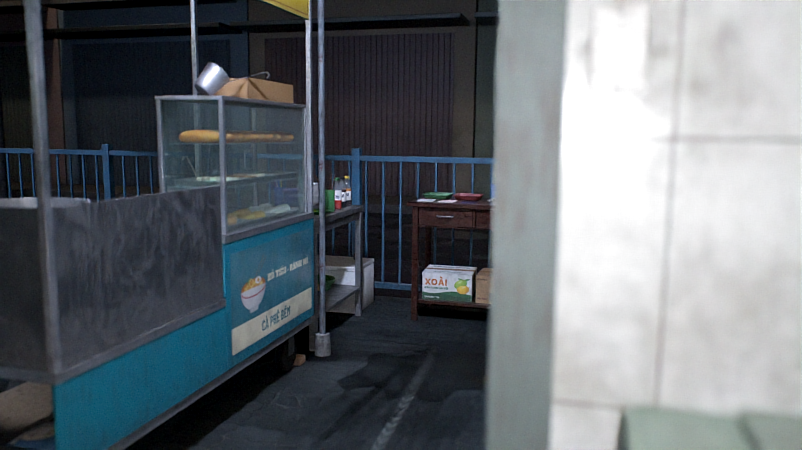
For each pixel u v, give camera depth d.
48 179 1.720
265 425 2.723
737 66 0.881
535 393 1.013
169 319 2.267
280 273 3.067
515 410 1.025
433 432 2.676
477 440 2.611
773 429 0.640
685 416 0.694
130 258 2.057
